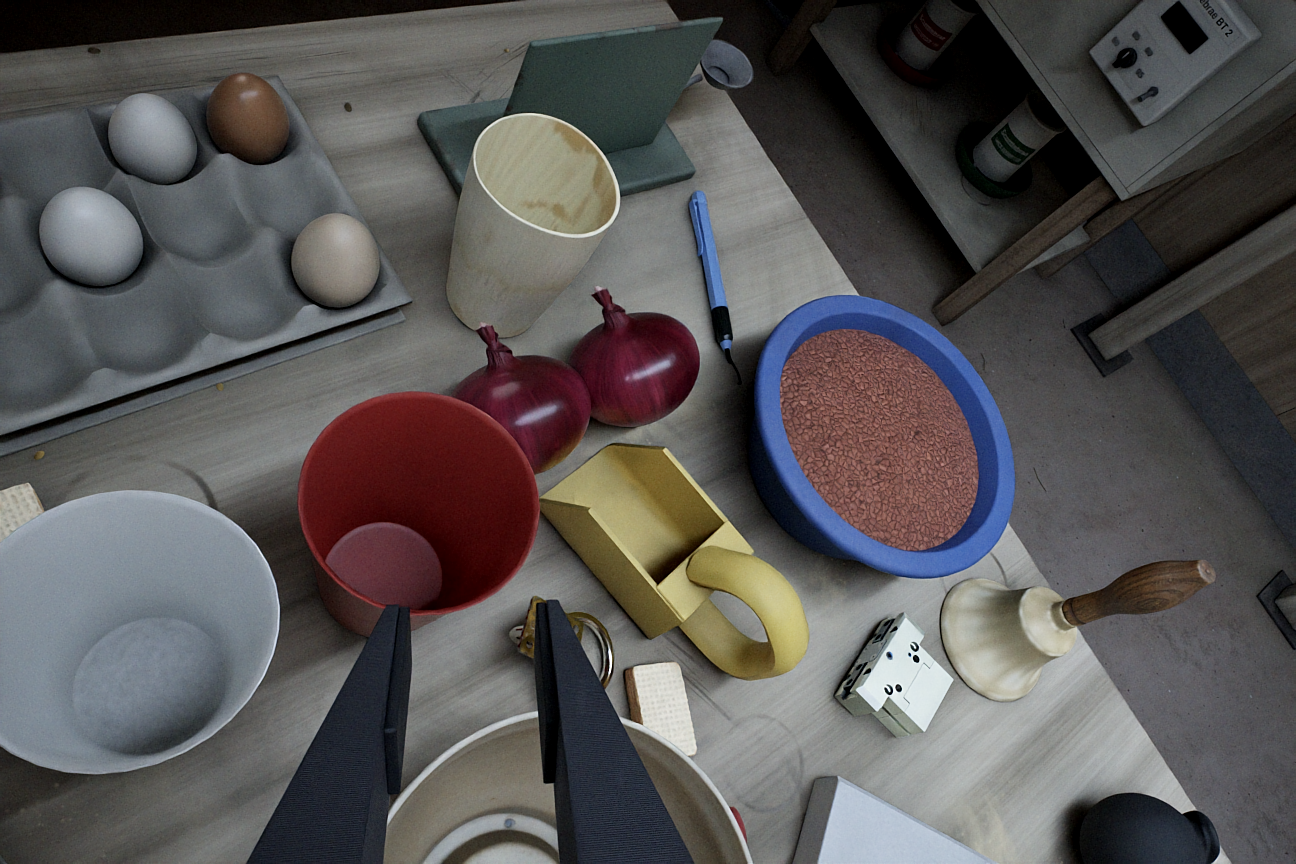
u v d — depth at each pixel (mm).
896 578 588
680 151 649
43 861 359
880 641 540
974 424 579
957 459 559
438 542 463
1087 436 2043
